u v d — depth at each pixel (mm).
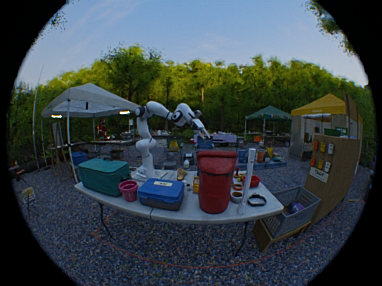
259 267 443
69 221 646
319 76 13582
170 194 624
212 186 572
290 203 847
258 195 697
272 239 571
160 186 712
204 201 602
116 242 736
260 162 3100
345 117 961
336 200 455
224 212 603
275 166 2968
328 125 3006
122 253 618
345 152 395
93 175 648
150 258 655
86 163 738
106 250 564
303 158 3437
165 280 417
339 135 529
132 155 4564
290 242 576
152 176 1094
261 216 524
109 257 489
